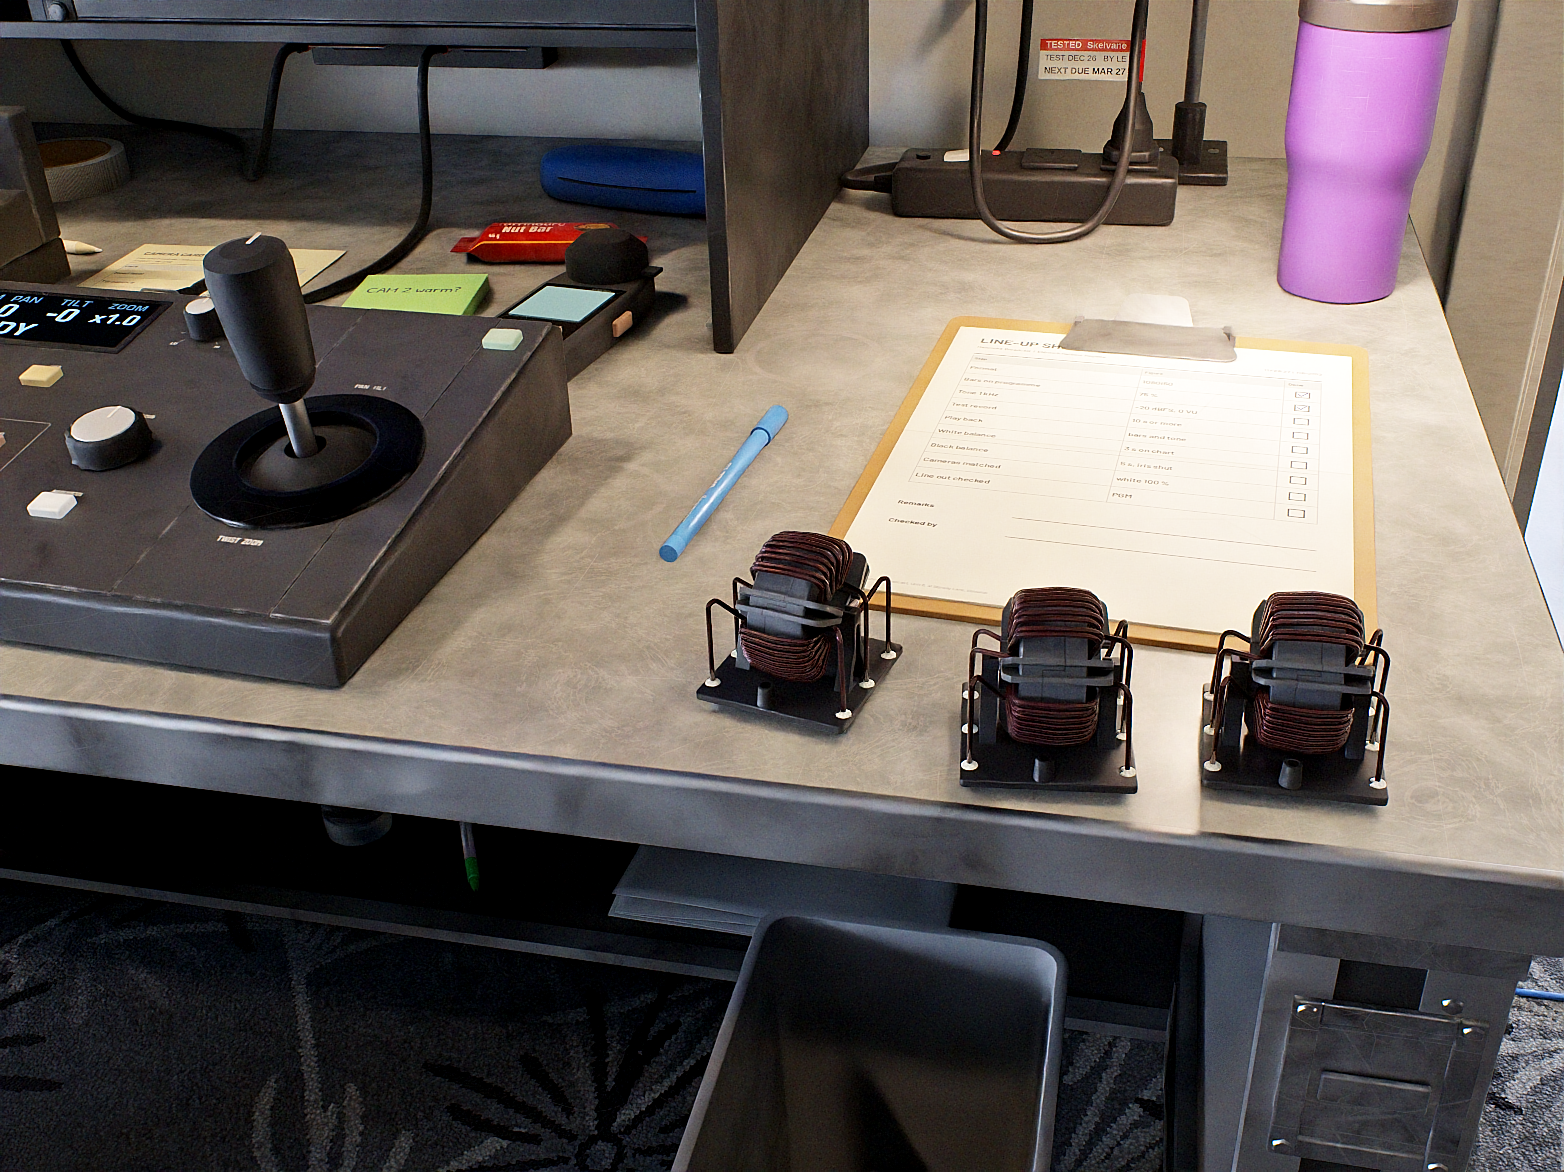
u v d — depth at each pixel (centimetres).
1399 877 50.7
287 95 136.7
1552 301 124.0
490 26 99.4
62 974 155.4
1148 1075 140.2
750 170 88.8
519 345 74.3
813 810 54.7
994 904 139.0
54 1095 142.2
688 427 80.7
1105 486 72.6
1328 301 92.7
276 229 111.5
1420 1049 60.3
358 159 126.6
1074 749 54.8
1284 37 116.9
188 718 59.6
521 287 99.5
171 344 76.9
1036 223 107.3
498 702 59.9
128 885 144.5
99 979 154.6
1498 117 115.0
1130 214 105.5
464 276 98.8
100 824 152.7
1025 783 53.3
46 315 79.9
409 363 73.8
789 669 56.8
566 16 97.1
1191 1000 113.3
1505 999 58.3
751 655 57.2
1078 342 87.0
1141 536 68.5
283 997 151.8
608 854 146.5
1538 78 113.1
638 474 76.2
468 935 137.7
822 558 56.1
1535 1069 139.4
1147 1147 133.5
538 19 97.6
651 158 109.5
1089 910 138.0
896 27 122.6
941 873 54.8
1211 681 56.9
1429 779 54.1
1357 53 85.2
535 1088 141.1
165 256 106.7
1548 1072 139.0
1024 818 53.0
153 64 138.1
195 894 143.1
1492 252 119.7
